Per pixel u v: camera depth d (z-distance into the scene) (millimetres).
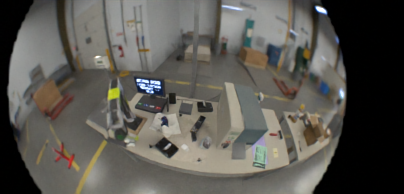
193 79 1106
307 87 2826
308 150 330
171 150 656
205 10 4807
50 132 1213
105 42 3170
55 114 1680
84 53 3803
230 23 4850
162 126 836
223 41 5232
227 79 3172
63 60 3790
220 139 646
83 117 1886
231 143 597
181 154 685
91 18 2573
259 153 591
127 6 2287
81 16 2514
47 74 2698
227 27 5062
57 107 2016
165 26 3811
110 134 789
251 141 540
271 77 3424
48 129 1248
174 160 649
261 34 4487
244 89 766
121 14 2478
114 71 3834
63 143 1170
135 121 842
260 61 3725
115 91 550
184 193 930
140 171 1176
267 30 4147
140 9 2227
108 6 2306
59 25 2452
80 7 2268
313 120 441
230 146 625
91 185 765
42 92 1419
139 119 918
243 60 4172
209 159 640
